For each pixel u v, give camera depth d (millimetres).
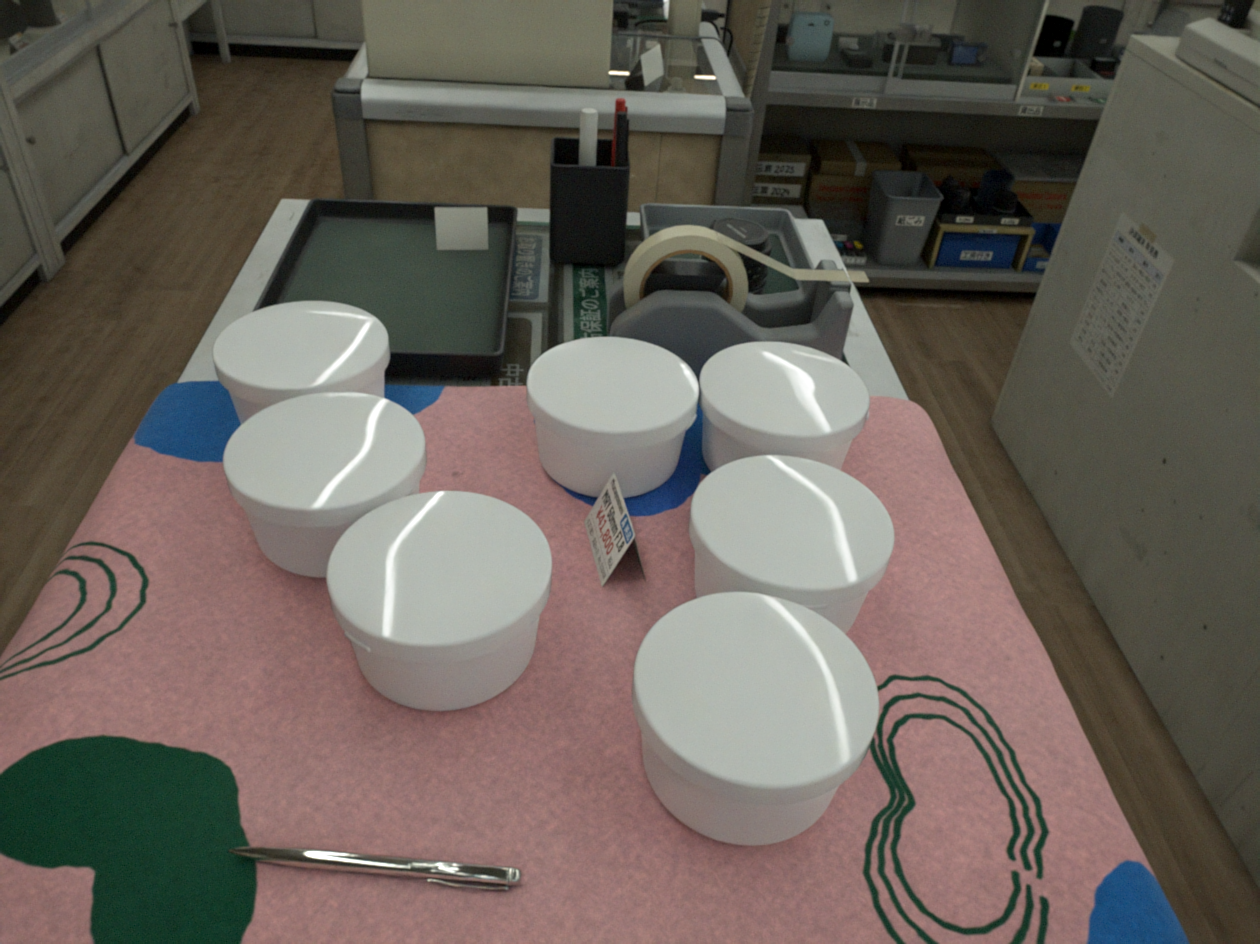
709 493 579
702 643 484
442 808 481
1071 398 2048
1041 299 2183
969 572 637
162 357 2434
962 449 2335
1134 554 1815
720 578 543
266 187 3274
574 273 955
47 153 2722
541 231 1041
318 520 554
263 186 3279
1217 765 1579
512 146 1419
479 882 449
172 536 618
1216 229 1606
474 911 442
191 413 721
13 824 458
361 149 1400
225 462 575
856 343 878
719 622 497
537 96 1376
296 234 918
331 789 486
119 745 497
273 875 449
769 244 885
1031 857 478
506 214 998
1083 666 1814
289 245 897
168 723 510
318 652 553
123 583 582
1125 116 1871
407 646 477
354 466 577
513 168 1440
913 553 648
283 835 465
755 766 431
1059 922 453
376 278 899
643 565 625
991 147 3217
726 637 488
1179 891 1471
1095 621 1909
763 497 577
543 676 550
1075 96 2595
